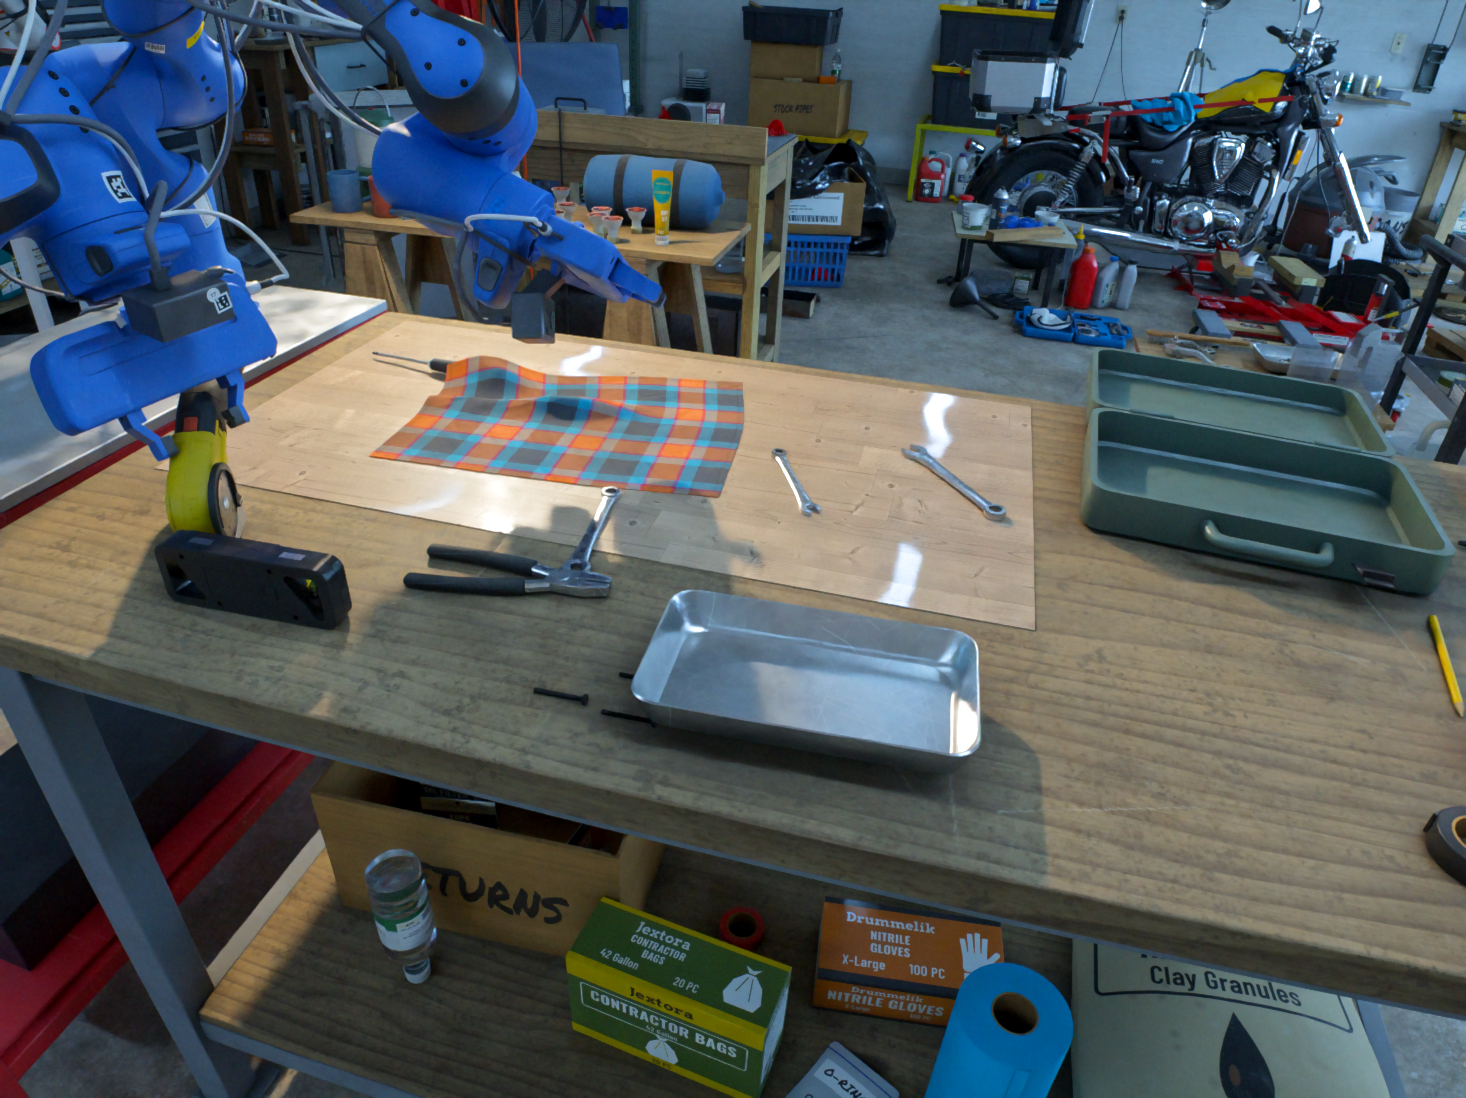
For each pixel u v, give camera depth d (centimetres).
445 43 82.2
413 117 93.5
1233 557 90.7
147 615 75.7
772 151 284.2
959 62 583.7
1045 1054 85.4
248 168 494.2
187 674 69.9
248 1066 123.7
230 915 148.6
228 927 146.7
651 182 230.5
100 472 95.6
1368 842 60.9
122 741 136.4
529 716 68.0
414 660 72.7
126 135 118.1
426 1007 114.0
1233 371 122.8
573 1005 109.6
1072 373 371.5
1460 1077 132.9
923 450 106.6
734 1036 99.9
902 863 59.1
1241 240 462.9
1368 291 442.9
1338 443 112.2
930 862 58.6
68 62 111.6
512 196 92.0
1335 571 87.8
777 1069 109.7
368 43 84.1
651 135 278.6
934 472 103.4
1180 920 55.7
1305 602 85.1
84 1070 125.6
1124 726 69.9
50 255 72.8
